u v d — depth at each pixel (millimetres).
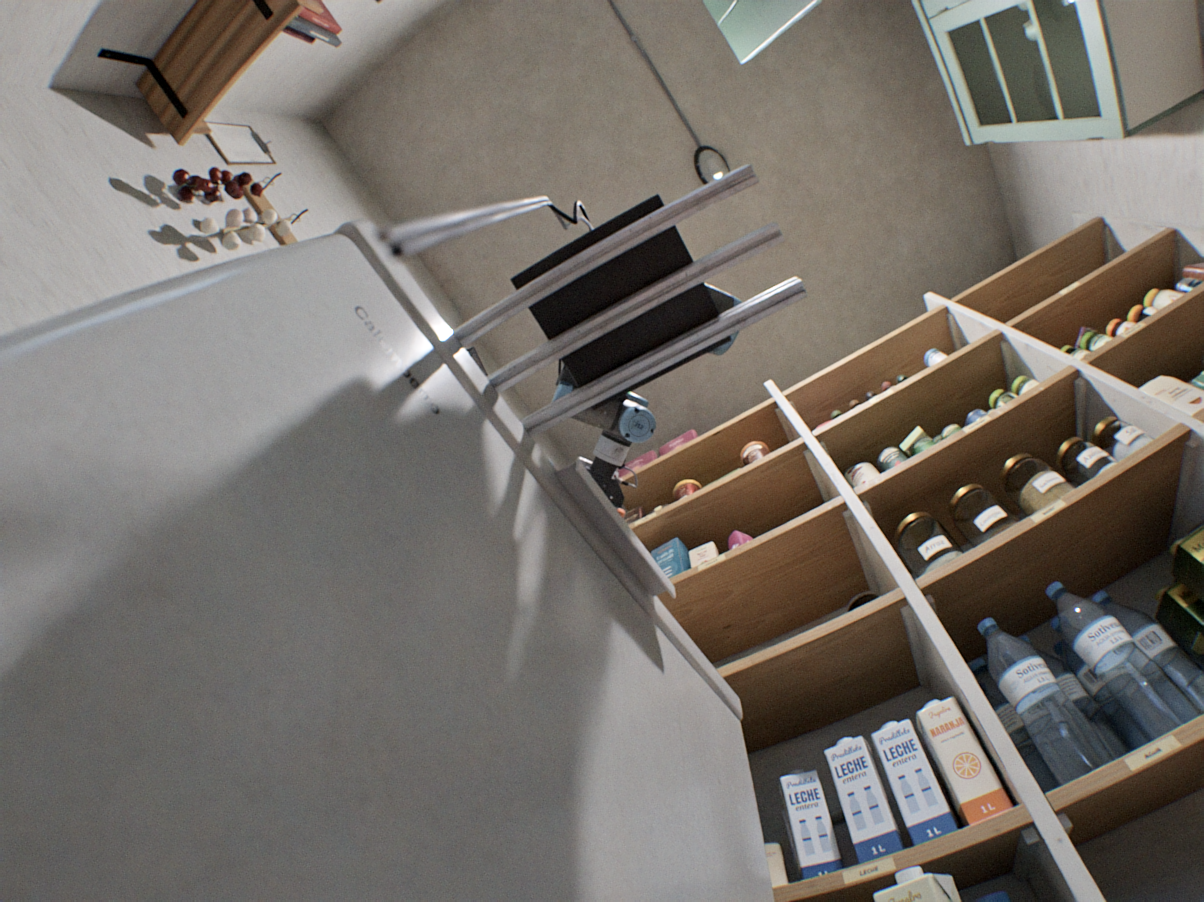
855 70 1578
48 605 117
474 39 1582
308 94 1451
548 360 543
